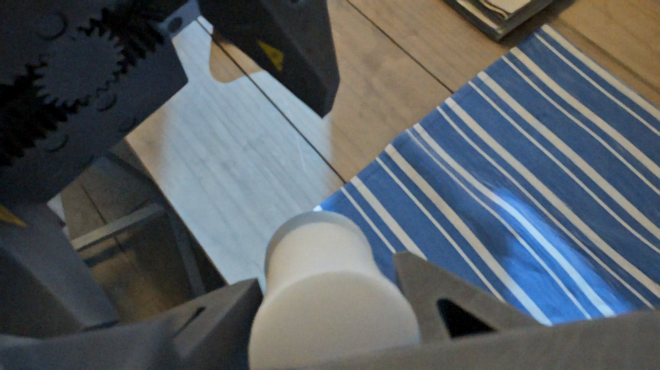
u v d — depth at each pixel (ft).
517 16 1.463
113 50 0.314
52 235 0.319
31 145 0.321
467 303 0.238
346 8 1.617
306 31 0.279
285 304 0.203
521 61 1.465
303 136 1.448
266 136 1.453
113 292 4.297
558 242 1.224
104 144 0.390
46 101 0.298
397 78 1.489
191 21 0.419
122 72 0.345
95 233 4.054
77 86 0.311
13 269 0.237
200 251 4.369
